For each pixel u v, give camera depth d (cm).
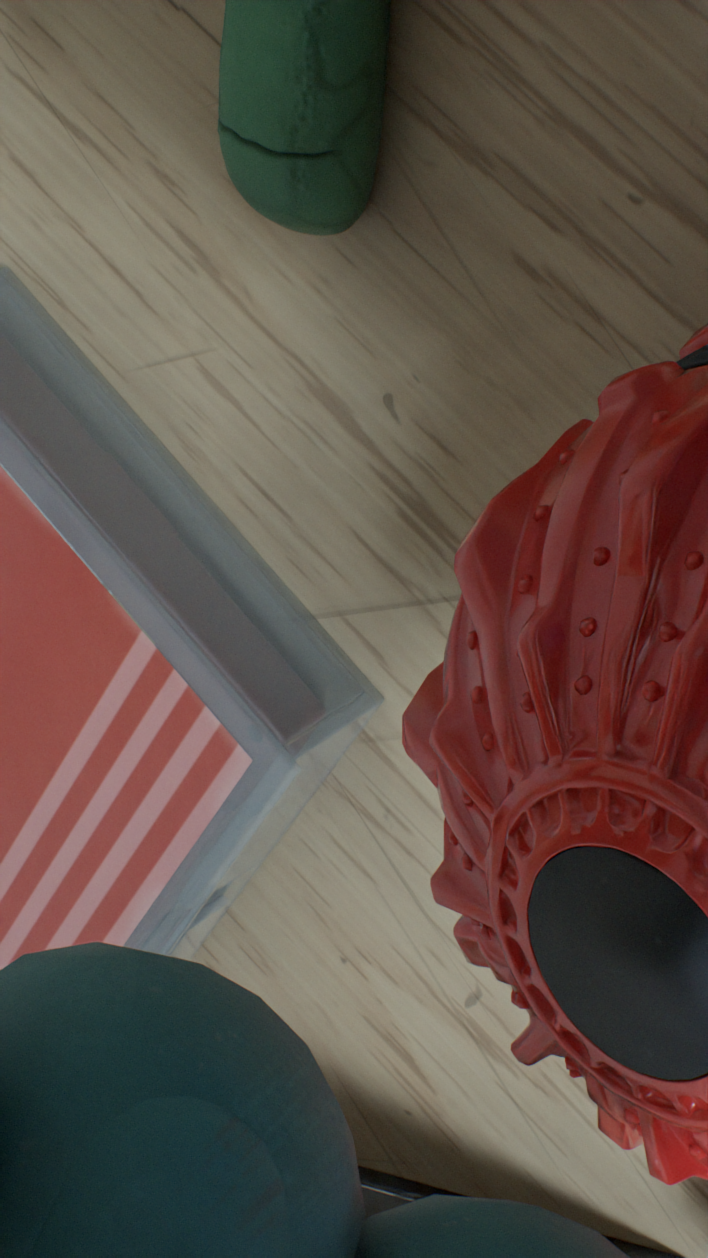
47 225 34.2
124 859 35.4
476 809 23.0
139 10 31.6
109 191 33.2
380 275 30.8
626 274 28.4
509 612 22.7
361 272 30.9
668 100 27.2
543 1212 12.9
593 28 27.5
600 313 28.9
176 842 34.5
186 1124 11.7
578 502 22.4
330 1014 36.9
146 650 33.3
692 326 28.2
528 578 22.6
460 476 31.2
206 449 33.9
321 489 32.8
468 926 24.9
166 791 34.2
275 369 32.5
